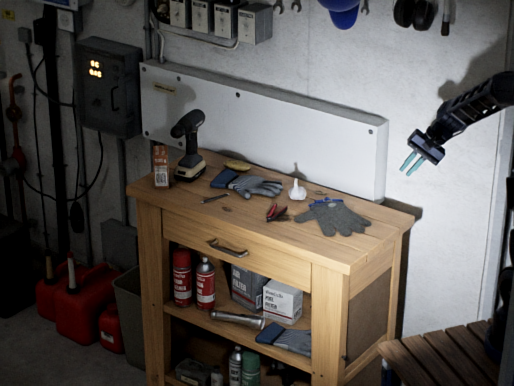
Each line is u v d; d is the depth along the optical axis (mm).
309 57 3701
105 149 4506
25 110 4734
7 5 4551
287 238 3419
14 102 4666
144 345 4043
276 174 3828
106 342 4395
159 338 3973
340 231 3442
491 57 3282
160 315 3920
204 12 3767
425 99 3483
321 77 3702
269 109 3780
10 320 4608
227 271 4103
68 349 4422
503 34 3227
